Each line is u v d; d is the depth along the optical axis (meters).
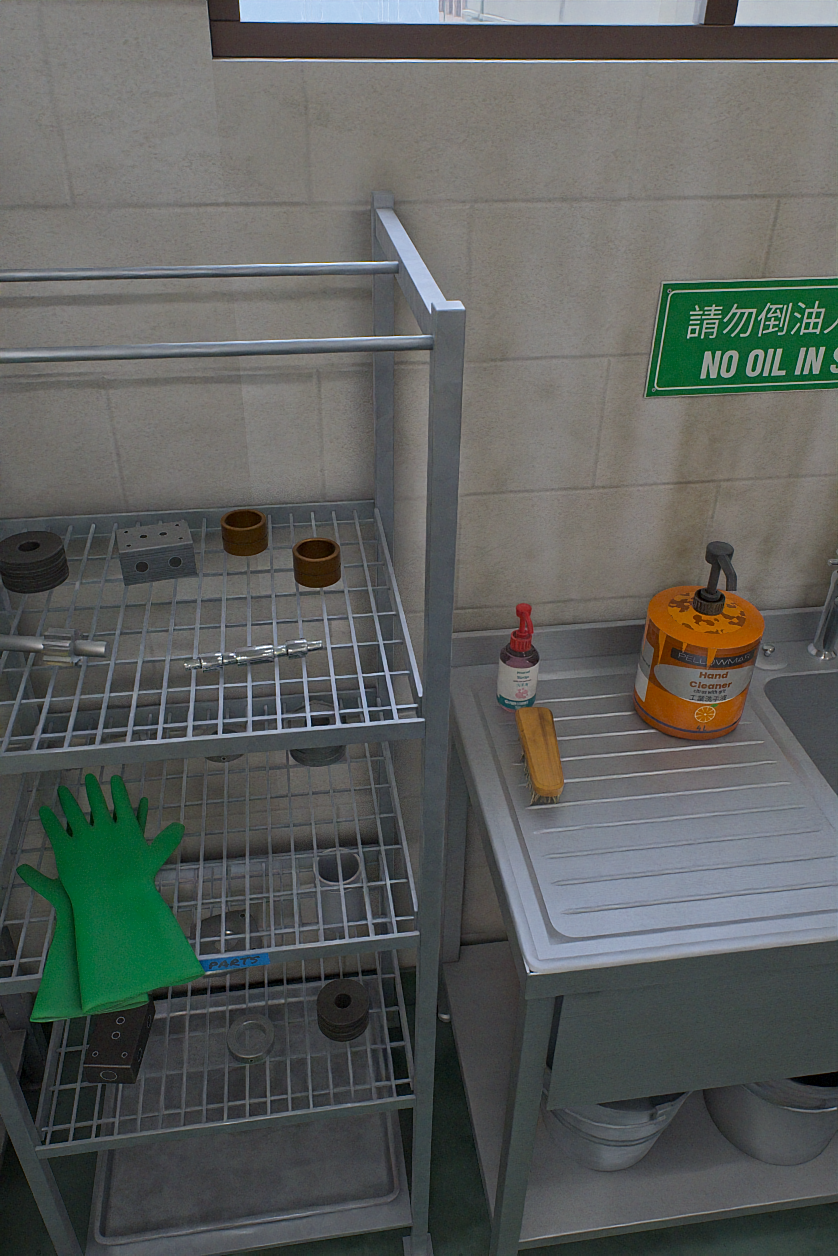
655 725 1.471
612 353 1.346
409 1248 1.700
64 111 1.093
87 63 1.071
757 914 1.195
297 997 1.949
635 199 1.235
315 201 1.182
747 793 1.369
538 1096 1.302
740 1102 1.587
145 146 1.123
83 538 1.329
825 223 1.288
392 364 1.262
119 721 1.544
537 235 1.242
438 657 0.968
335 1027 1.461
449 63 1.121
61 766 0.975
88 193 1.142
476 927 2.000
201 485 1.367
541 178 1.205
